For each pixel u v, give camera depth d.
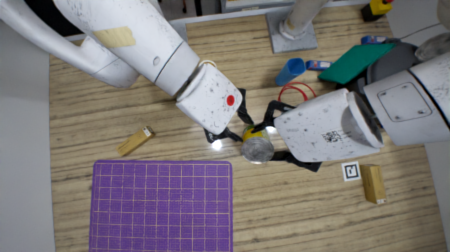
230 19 0.499
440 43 0.296
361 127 0.111
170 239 0.419
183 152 0.449
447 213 0.414
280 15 0.483
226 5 0.864
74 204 0.430
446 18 0.090
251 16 0.500
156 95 0.468
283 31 0.468
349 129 0.126
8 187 0.339
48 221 0.412
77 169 0.442
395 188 0.439
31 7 0.576
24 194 0.368
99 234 0.419
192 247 0.416
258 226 0.426
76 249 0.416
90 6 0.089
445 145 0.406
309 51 0.487
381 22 0.501
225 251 0.416
